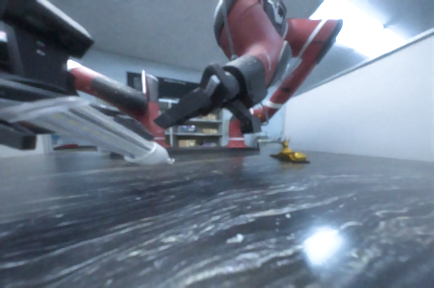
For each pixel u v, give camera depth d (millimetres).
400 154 398
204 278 52
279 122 2564
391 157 416
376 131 450
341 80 557
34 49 88
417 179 186
